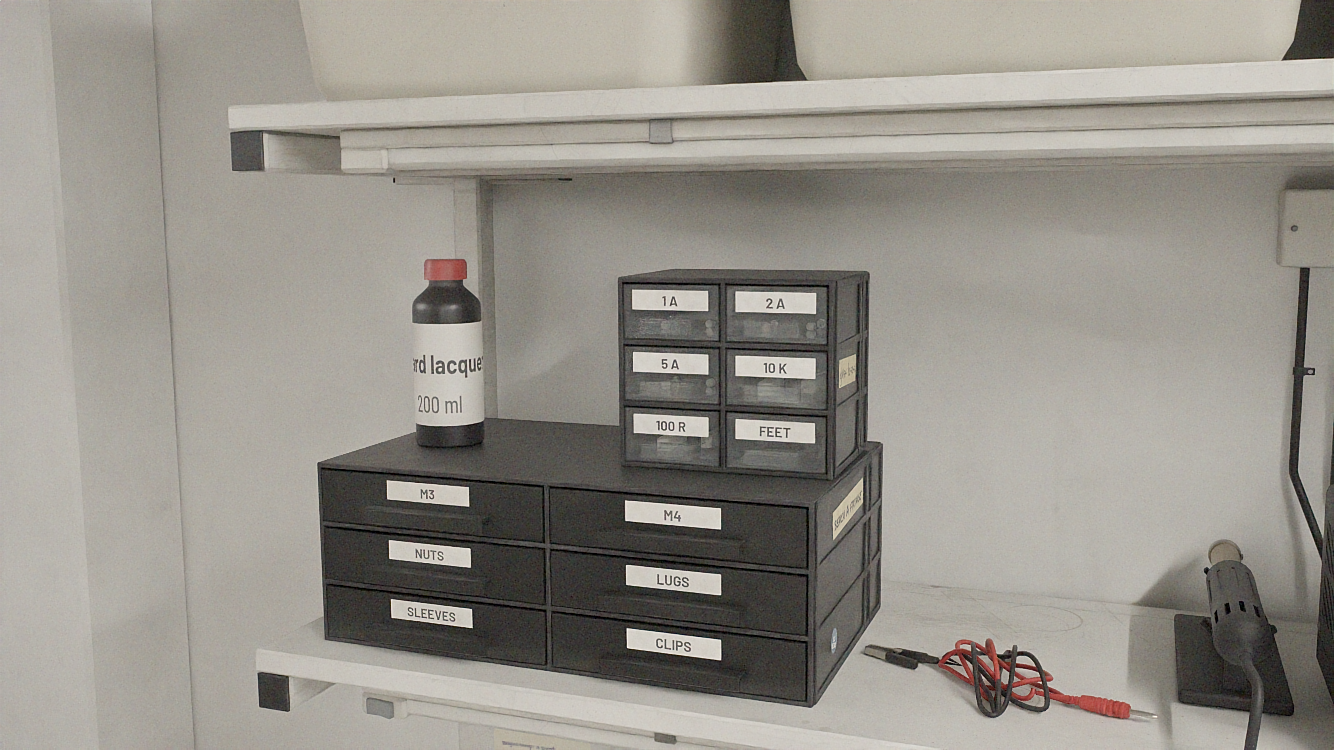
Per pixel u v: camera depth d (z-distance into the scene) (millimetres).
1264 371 1012
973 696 859
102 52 1296
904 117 758
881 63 779
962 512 1114
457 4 864
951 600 1067
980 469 1104
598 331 1220
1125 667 911
